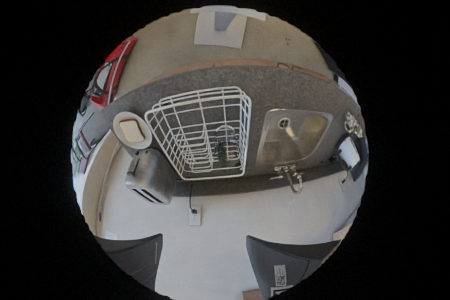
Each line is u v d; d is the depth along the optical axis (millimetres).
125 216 597
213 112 376
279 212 563
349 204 418
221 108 365
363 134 338
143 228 554
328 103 311
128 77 842
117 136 387
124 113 317
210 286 331
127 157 988
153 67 844
